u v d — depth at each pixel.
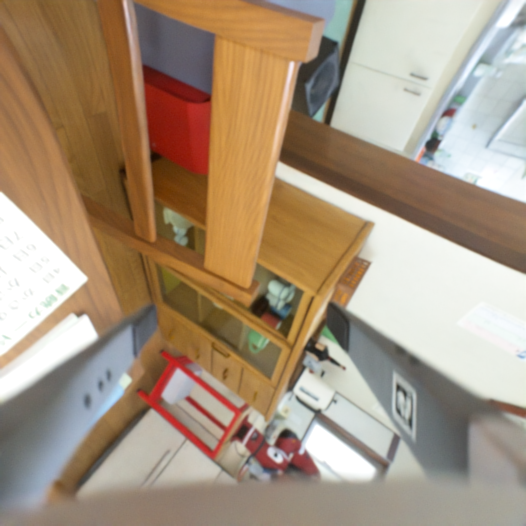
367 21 2.205
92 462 2.320
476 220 1.223
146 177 0.487
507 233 1.192
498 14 1.913
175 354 2.602
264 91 0.334
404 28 2.123
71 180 0.310
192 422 2.757
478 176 2.868
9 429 0.073
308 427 3.246
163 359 2.454
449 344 1.301
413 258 1.163
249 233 0.457
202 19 0.314
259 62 0.320
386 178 1.343
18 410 0.079
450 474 0.079
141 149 0.456
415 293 1.248
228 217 0.457
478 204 1.292
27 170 0.273
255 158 0.383
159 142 1.177
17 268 0.308
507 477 0.063
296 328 1.156
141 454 2.352
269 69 0.319
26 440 0.076
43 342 0.374
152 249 0.573
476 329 1.189
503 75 2.464
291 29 0.287
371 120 2.535
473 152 2.794
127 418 2.440
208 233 0.495
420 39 2.110
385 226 1.150
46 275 0.338
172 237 1.570
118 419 2.319
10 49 0.236
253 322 1.282
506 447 0.063
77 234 0.345
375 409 1.885
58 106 0.957
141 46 0.960
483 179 2.868
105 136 1.124
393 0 2.089
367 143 1.516
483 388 1.338
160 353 2.336
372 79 2.371
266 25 0.293
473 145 2.766
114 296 0.448
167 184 1.175
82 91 0.991
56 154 0.286
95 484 2.230
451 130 2.788
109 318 0.463
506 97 2.513
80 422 0.098
